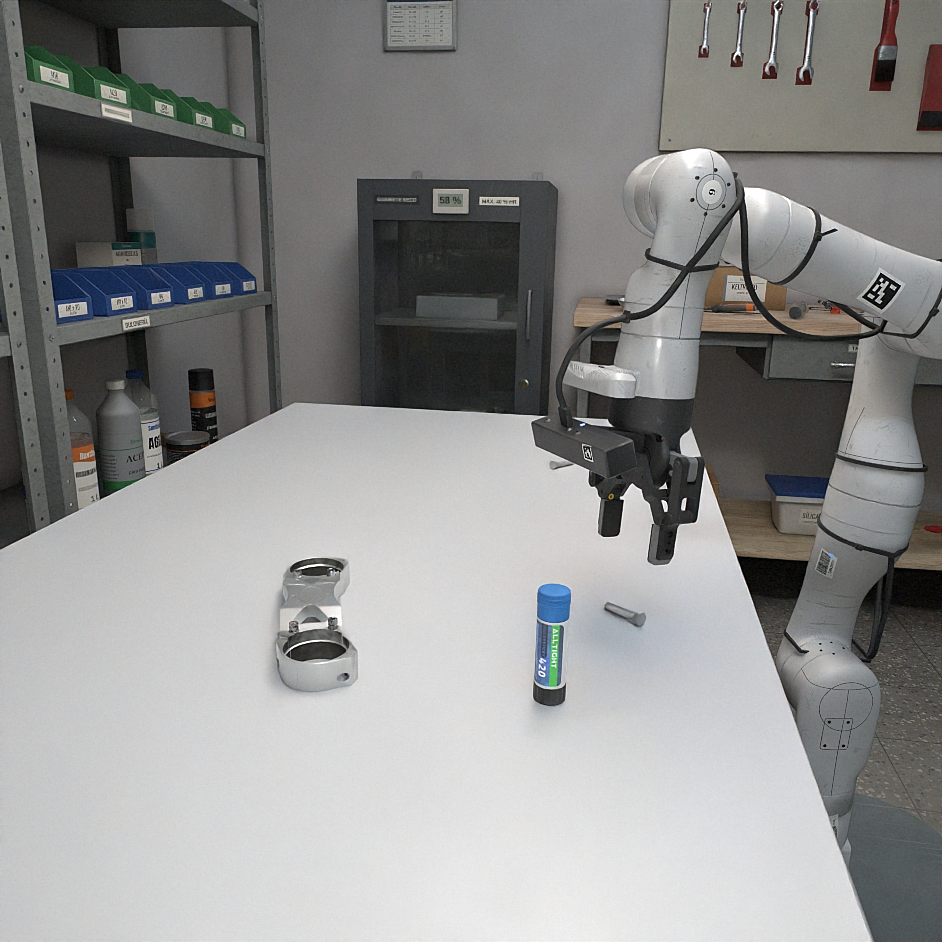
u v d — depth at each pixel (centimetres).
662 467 73.6
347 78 271.1
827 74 248.8
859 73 247.5
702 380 280.5
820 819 53.4
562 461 133.6
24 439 126.4
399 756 58.9
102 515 106.9
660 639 76.9
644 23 254.0
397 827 51.9
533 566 93.3
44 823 51.6
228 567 91.3
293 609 73.7
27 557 92.9
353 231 284.3
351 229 284.2
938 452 275.5
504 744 60.6
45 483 136.4
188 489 118.3
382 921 44.8
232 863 48.7
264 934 43.8
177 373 255.4
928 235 258.3
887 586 87.7
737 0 247.1
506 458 138.3
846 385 274.1
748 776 57.5
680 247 68.7
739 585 89.4
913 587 271.7
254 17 197.2
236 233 290.0
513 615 81.2
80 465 159.5
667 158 68.8
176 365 254.5
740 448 284.8
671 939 44.0
